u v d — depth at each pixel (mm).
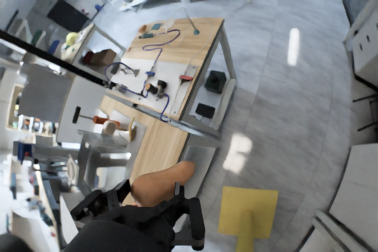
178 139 515
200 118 1087
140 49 693
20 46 463
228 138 1216
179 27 618
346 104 846
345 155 785
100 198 128
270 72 1183
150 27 716
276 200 949
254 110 1179
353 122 792
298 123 1017
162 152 529
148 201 158
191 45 561
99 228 56
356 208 411
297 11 1157
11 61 367
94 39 3150
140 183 171
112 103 714
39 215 955
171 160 509
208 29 549
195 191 1026
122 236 58
